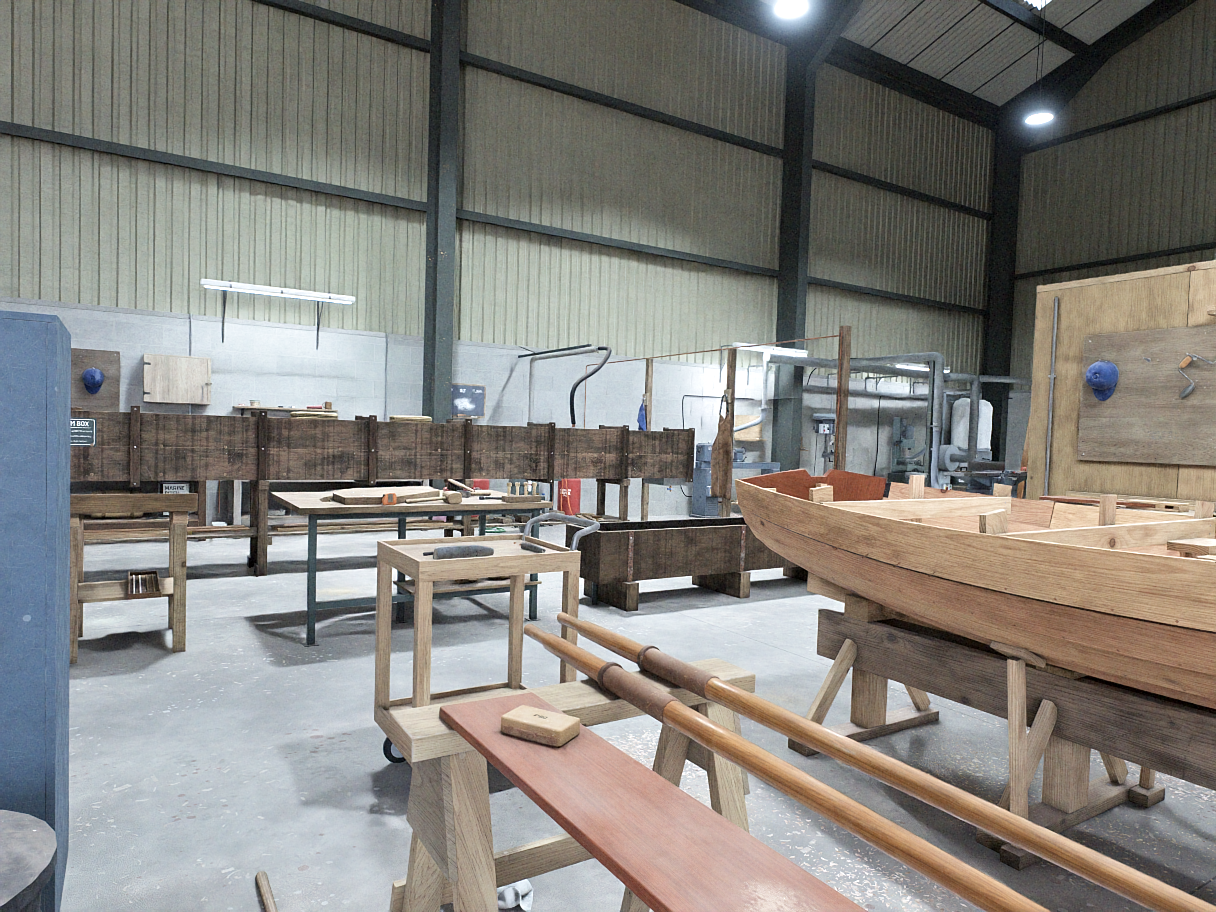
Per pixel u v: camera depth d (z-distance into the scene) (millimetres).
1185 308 4727
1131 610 1754
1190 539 2629
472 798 1359
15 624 1599
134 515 7690
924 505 2987
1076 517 3161
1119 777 2712
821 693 3062
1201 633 1660
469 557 2516
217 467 5974
